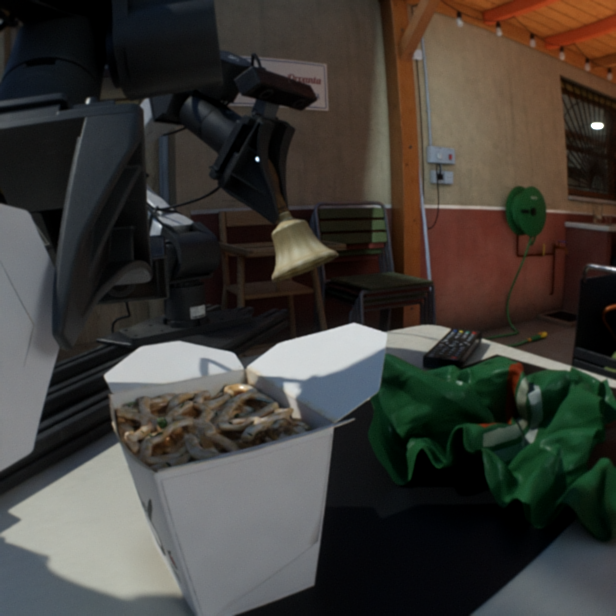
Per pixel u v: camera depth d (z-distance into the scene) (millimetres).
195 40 207
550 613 208
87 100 161
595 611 206
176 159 2352
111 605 228
